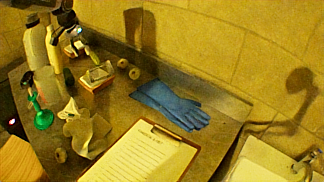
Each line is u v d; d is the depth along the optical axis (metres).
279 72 0.440
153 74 0.784
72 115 0.538
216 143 0.537
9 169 0.450
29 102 0.600
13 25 1.072
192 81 0.663
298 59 0.370
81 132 0.473
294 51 0.370
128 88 0.714
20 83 0.633
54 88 0.683
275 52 0.421
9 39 1.094
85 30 0.983
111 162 0.461
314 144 0.417
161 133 0.543
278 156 0.524
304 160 0.406
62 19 0.435
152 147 0.512
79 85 0.709
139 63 0.808
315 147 0.418
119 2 0.716
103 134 0.530
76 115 0.530
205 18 0.521
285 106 0.469
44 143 0.471
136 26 0.730
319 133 0.391
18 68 0.796
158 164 0.470
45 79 0.727
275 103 0.494
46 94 0.650
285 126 0.494
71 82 0.655
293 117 0.457
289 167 0.473
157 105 0.652
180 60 0.675
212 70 0.605
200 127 0.572
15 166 0.462
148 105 0.648
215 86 0.613
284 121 0.491
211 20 0.511
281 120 0.500
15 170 0.451
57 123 0.545
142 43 0.760
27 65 0.821
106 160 0.464
